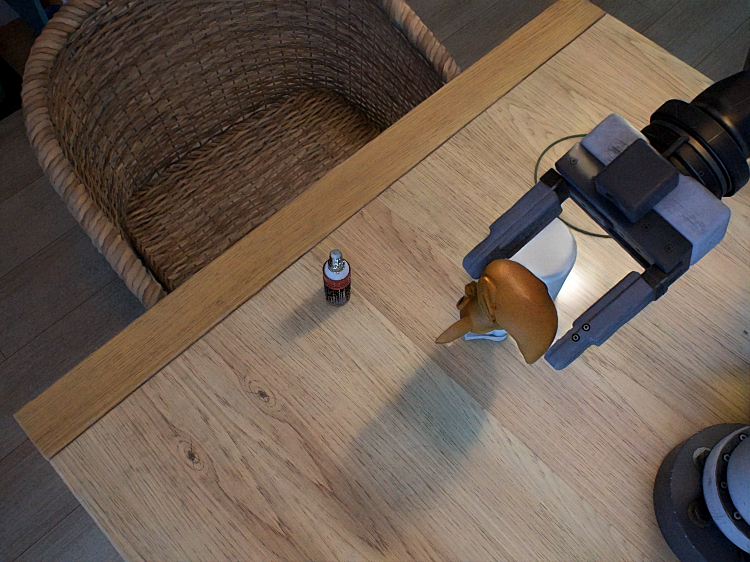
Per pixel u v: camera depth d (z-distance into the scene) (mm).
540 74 996
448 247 856
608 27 1046
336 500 711
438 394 767
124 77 1142
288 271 835
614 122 426
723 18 2139
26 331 1589
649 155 392
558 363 416
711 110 408
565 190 453
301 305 814
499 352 792
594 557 690
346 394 764
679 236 396
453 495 716
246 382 768
